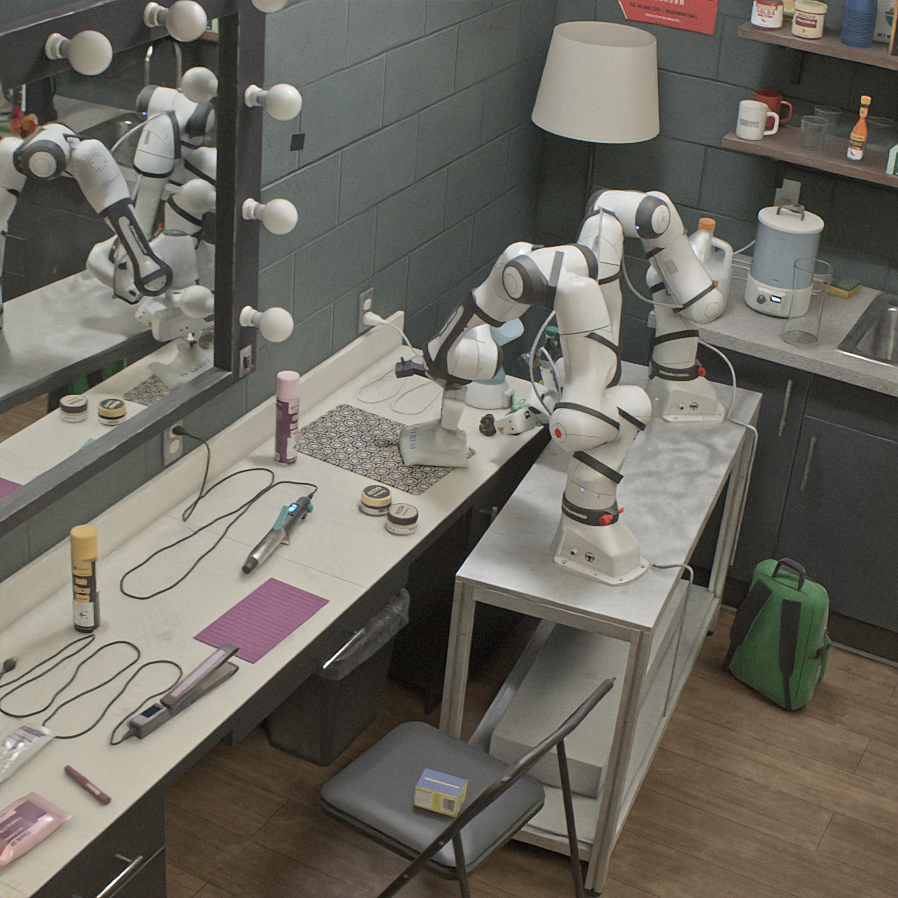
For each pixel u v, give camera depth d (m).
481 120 4.620
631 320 5.179
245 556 3.595
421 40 4.152
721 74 4.661
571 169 5.062
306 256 3.979
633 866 3.867
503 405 4.240
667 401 4.149
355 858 3.873
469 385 4.243
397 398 4.268
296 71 3.671
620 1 4.725
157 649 3.286
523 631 4.711
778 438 4.439
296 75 3.677
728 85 4.664
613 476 3.459
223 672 3.201
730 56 4.621
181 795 4.051
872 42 4.269
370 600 3.527
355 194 4.099
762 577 4.330
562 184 5.102
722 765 4.204
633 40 4.712
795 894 3.786
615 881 3.821
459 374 3.757
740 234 4.848
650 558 3.594
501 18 4.530
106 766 2.967
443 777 3.339
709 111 4.732
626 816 3.849
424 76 4.228
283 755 4.199
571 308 3.352
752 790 4.118
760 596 4.312
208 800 4.038
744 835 3.968
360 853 3.889
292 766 4.162
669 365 4.120
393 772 3.432
